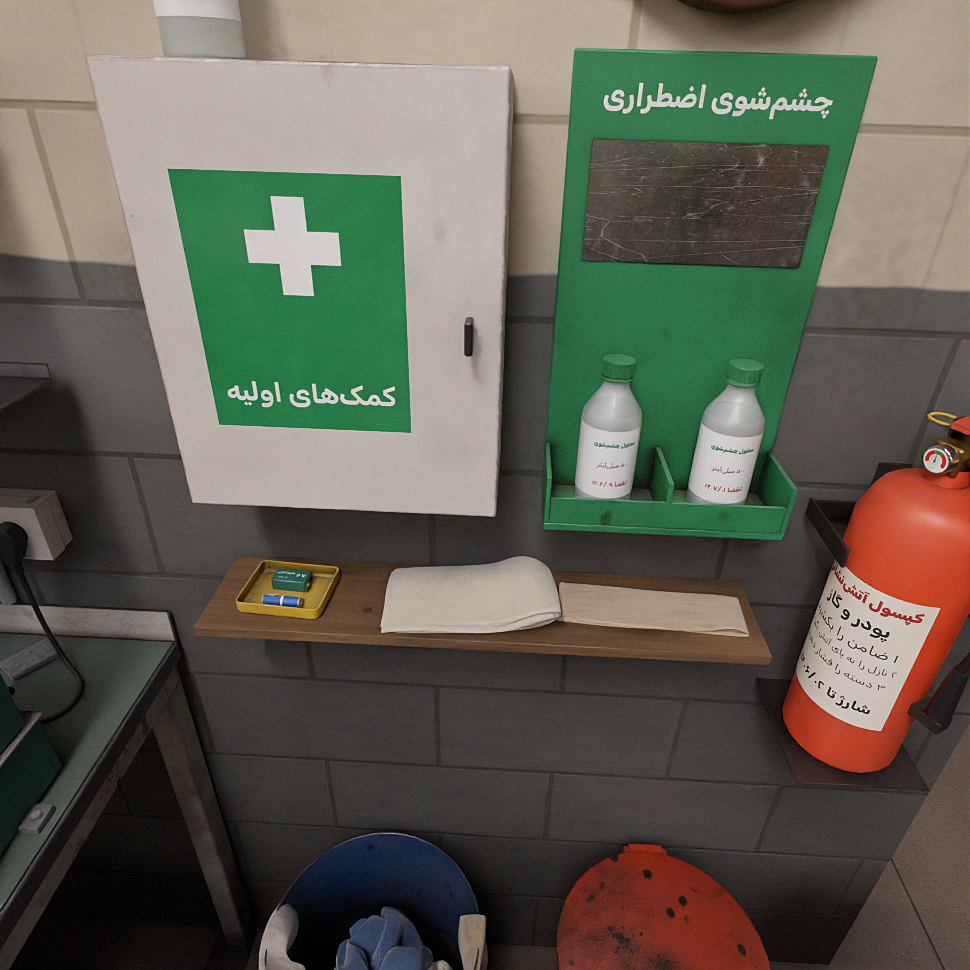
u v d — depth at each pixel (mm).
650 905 1103
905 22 604
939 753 1095
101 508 922
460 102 531
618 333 754
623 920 1083
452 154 550
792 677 1023
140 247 601
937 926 1529
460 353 638
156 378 818
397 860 1252
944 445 697
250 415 681
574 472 849
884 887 1603
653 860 1181
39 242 741
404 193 567
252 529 928
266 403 674
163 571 975
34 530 885
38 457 885
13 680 953
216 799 1236
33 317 786
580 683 1052
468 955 1054
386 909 1249
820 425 808
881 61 619
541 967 1438
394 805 1237
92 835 1334
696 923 1081
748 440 730
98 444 870
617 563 928
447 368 646
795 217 682
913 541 709
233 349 646
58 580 993
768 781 1151
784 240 694
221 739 1163
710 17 608
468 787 1199
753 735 1094
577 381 786
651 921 1081
